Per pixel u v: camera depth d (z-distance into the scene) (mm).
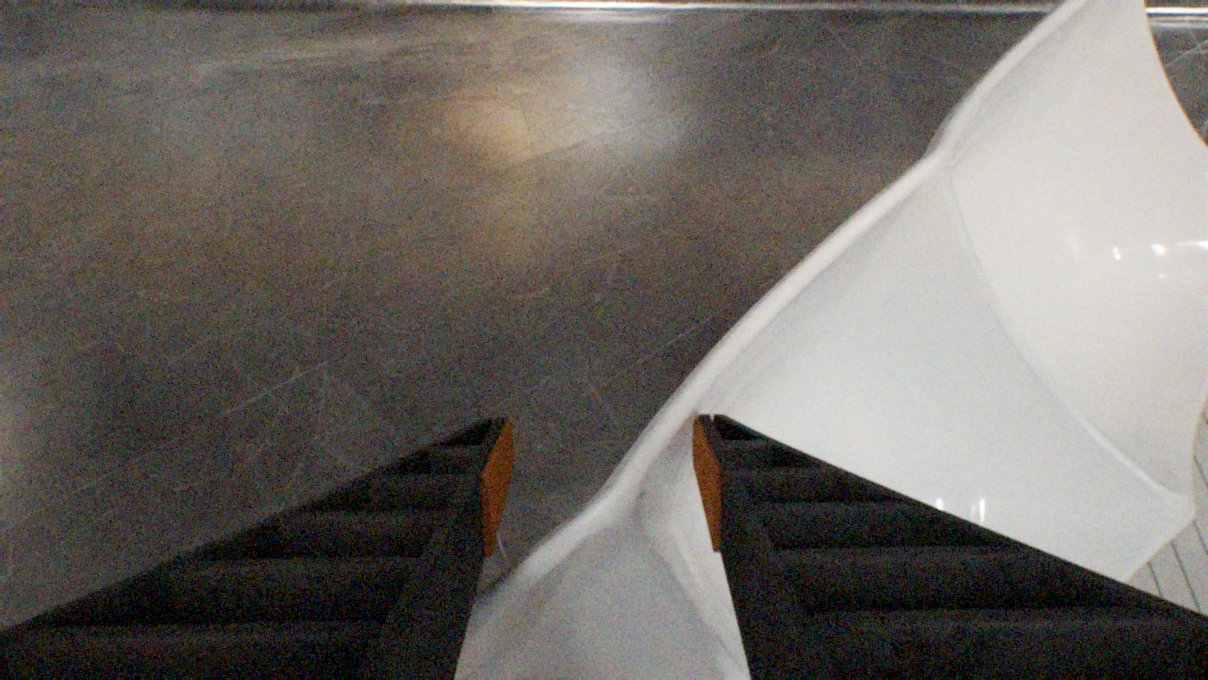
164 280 331
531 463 269
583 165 374
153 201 365
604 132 390
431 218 352
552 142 386
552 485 264
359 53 444
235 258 339
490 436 128
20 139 399
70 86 429
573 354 300
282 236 347
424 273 330
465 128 396
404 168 376
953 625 70
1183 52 422
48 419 287
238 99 417
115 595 78
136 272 335
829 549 84
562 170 372
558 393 288
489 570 245
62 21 475
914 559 83
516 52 440
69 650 70
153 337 311
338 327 312
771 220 346
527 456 271
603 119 397
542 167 374
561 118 399
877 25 449
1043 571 81
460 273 329
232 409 287
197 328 313
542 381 292
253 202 363
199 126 402
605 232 343
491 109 406
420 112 405
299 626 71
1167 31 436
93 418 286
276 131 398
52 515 262
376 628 71
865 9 456
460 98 413
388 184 369
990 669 71
